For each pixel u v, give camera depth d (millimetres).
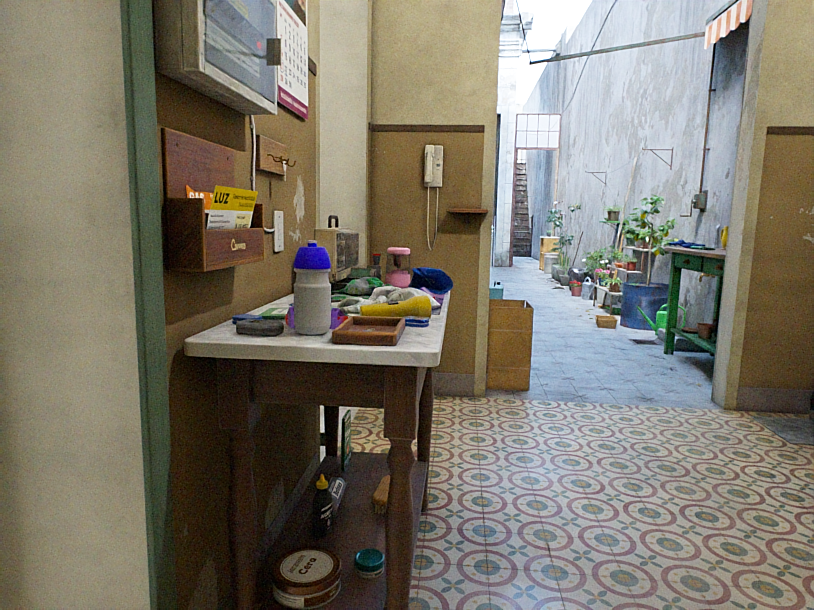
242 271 1353
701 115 5104
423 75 3073
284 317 1253
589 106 9730
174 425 1050
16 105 883
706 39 4655
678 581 1631
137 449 949
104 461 958
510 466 2377
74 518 980
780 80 2904
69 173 891
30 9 859
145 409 933
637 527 1918
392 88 3099
